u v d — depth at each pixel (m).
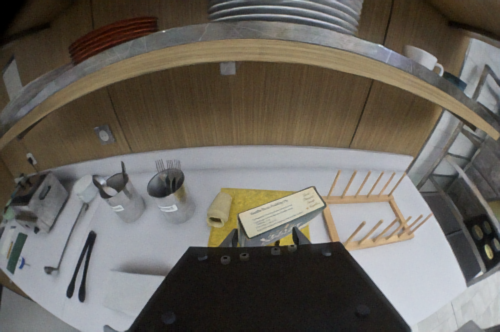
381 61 0.177
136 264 0.395
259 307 0.066
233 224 0.515
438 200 0.858
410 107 0.519
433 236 0.520
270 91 0.482
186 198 0.469
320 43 0.164
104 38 0.131
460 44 0.263
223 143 0.610
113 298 0.275
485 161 0.590
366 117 0.563
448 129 0.583
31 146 0.347
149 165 0.614
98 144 0.501
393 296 0.383
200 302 0.067
